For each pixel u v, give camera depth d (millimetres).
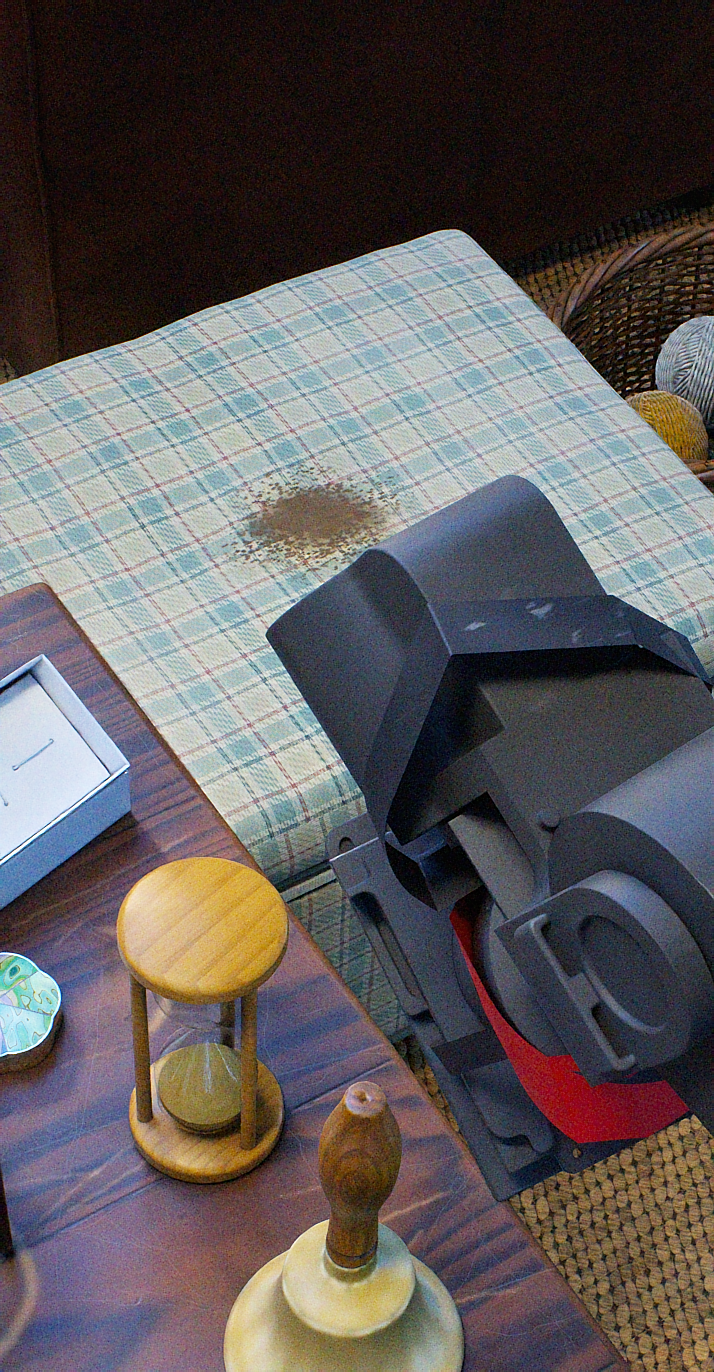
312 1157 931
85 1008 960
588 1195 1897
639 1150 1925
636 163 2430
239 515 1710
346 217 2250
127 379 1777
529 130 2312
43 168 2027
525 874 503
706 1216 1897
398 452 1761
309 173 2187
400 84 2176
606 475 1768
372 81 2156
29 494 1699
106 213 2091
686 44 2353
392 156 2232
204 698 1612
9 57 1962
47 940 977
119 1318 885
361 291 1857
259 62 2073
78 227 2085
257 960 830
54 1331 880
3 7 1930
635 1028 453
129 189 2088
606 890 438
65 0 1922
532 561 495
